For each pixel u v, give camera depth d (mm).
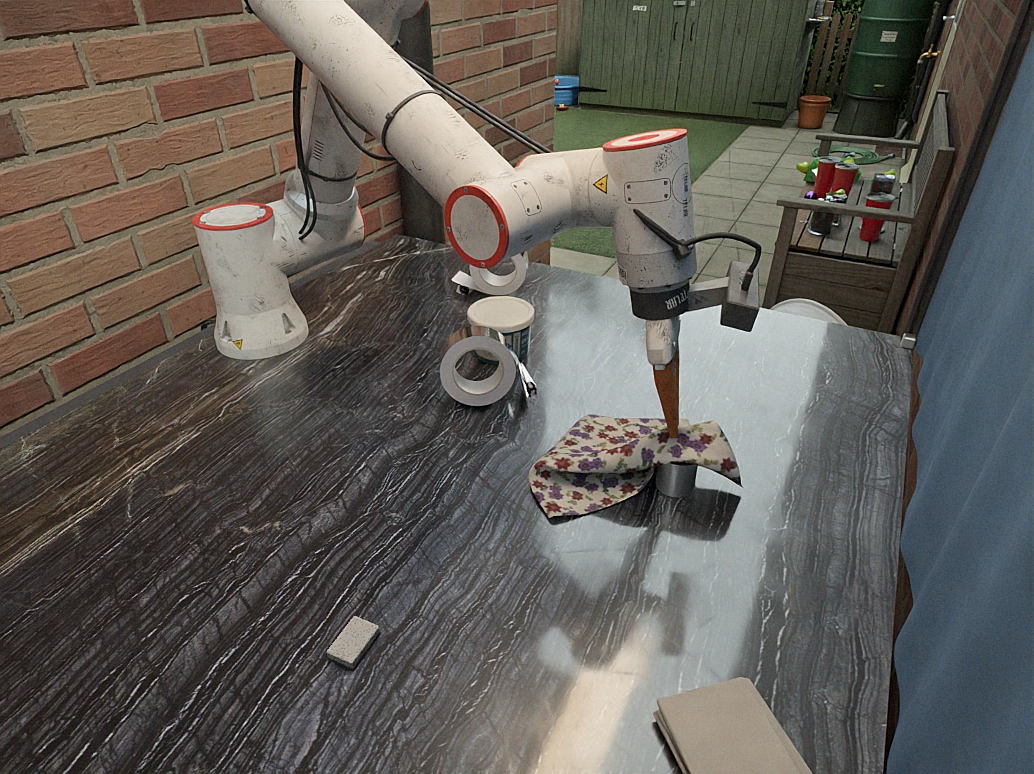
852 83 5823
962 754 412
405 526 756
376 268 1362
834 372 1016
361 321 1171
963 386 658
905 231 2752
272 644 630
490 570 702
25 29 943
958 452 618
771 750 521
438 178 639
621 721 564
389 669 607
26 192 997
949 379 785
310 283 1305
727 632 636
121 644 632
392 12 823
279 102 1371
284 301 1072
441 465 844
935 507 651
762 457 851
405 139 646
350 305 1223
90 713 575
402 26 1509
